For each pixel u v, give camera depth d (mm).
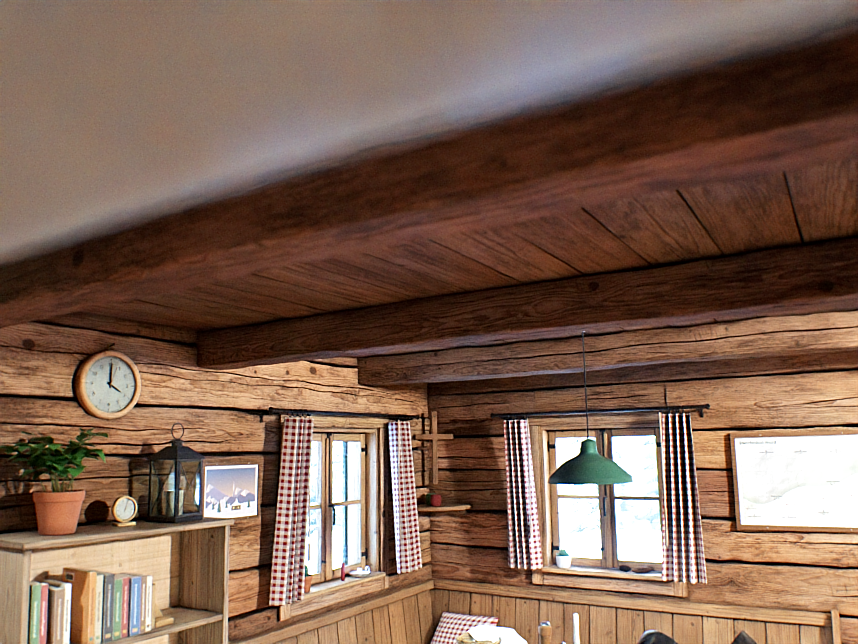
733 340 2758
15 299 1534
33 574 2157
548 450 3939
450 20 91
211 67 101
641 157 805
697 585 3364
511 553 3785
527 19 92
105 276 1356
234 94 110
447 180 940
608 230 1573
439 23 92
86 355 2416
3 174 139
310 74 105
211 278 1367
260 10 88
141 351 2614
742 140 756
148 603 2248
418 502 4139
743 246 1715
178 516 2429
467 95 119
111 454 2555
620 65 116
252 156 140
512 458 3820
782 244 1699
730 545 3311
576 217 1476
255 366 3117
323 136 133
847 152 794
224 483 2881
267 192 1128
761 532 3253
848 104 686
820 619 3012
